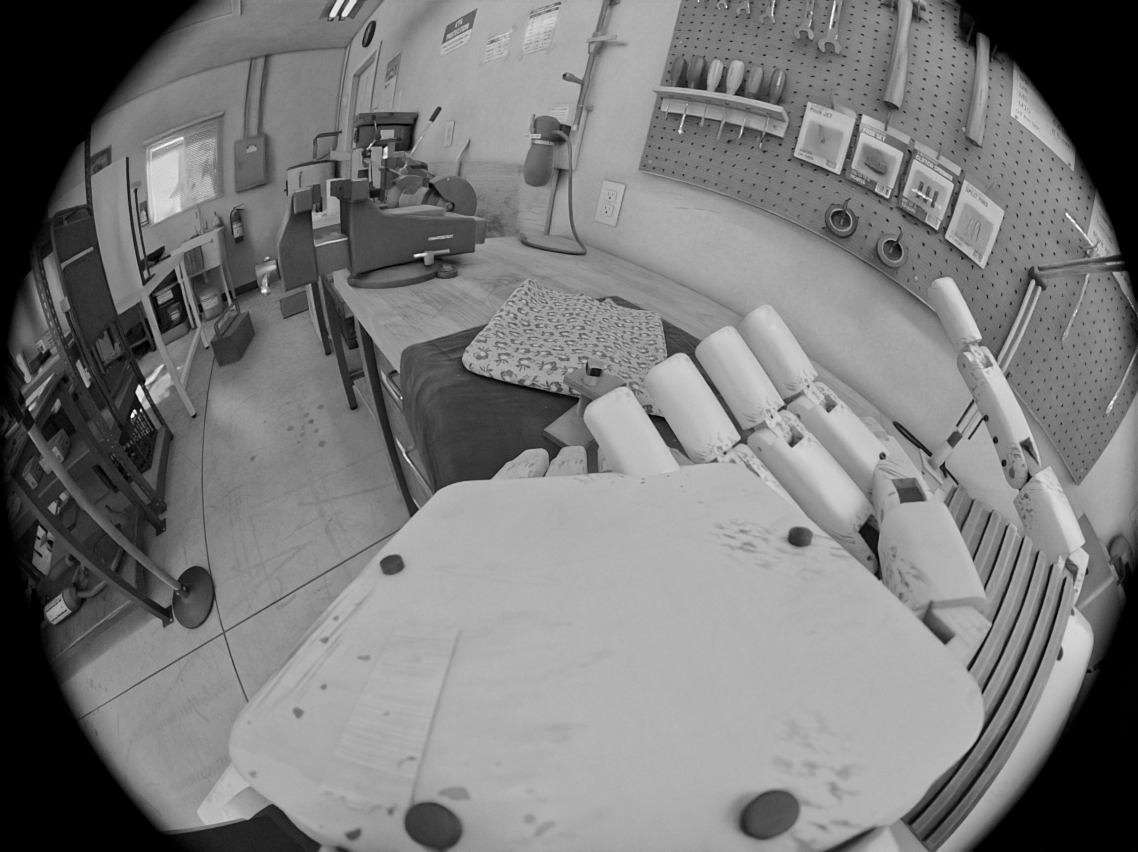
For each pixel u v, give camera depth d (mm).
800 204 411
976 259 203
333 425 1319
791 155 369
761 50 260
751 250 540
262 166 1539
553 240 780
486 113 781
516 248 655
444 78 795
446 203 705
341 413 1383
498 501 72
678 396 83
